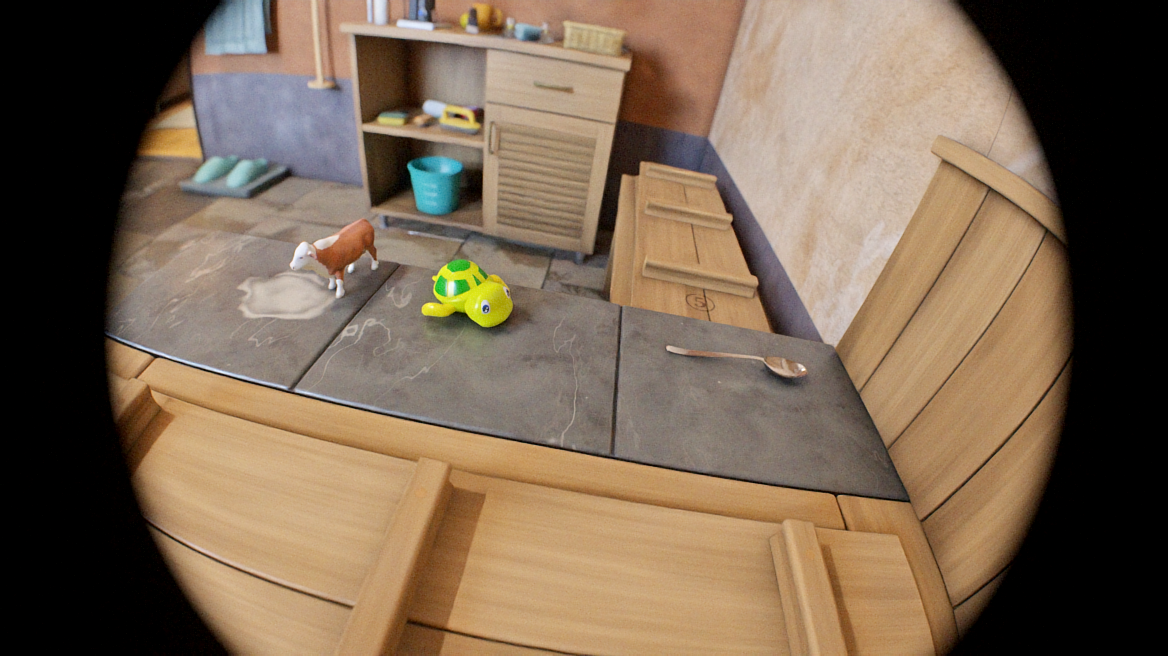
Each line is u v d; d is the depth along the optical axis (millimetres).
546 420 431
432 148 1890
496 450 394
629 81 1671
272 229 1603
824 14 806
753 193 1111
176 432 325
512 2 1534
